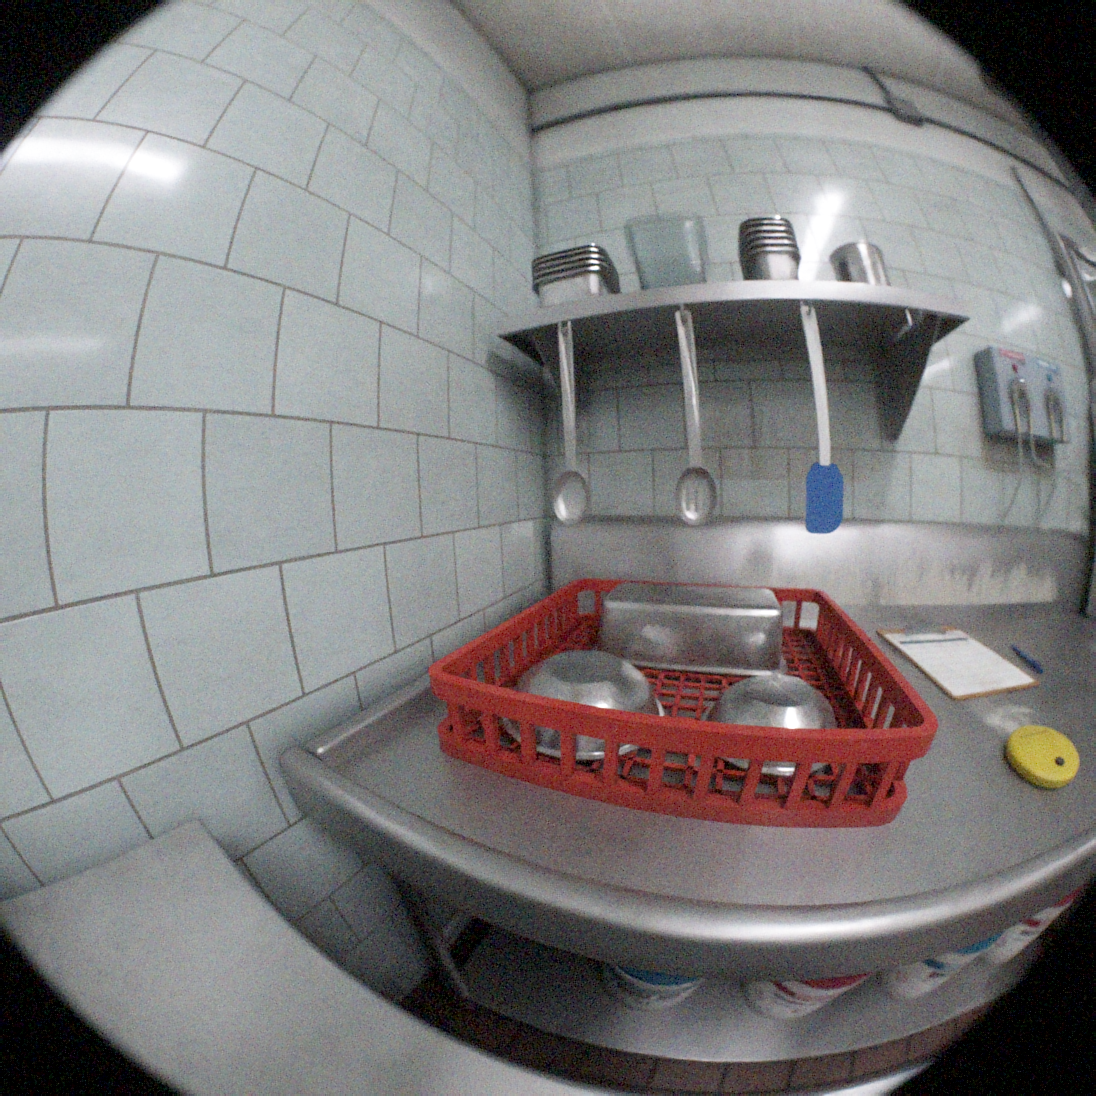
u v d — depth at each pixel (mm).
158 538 233
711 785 305
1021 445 407
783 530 723
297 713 359
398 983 395
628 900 173
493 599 749
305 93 217
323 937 306
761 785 289
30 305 78
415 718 458
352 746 371
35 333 93
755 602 525
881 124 331
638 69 605
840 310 468
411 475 534
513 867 208
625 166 733
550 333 716
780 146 532
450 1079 50
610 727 292
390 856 245
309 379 367
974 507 508
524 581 870
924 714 196
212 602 281
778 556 728
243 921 119
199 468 266
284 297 316
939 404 523
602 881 214
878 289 359
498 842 260
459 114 506
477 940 642
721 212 665
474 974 487
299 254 318
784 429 711
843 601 669
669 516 851
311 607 387
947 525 549
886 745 189
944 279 433
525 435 857
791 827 226
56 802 96
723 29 333
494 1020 416
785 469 723
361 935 365
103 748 159
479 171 608
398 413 502
